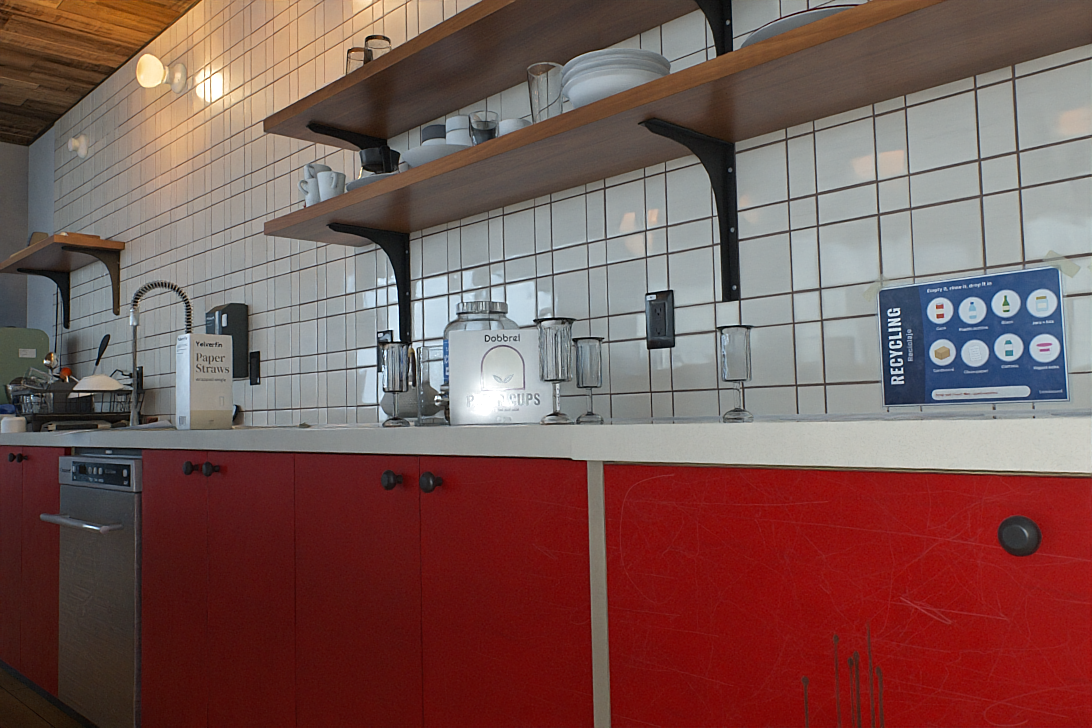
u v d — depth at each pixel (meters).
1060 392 1.306
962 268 1.412
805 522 0.859
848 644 0.824
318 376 2.823
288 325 2.970
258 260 3.137
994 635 0.734
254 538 1.745
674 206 1.826
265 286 3.095
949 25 1.216
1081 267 1.292
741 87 1.430
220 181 3.375
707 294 1.762
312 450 1.546
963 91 1.420
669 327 1.820
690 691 0.950
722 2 1.747
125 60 4.128
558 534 1.147
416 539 1.365
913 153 1.473
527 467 1.192
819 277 1.591
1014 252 1.358
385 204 2.148
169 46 3.767
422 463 1.359
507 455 1.184
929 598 0.772
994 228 1.379
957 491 0.758
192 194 3.559
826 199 1.584
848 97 1.487
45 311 4.976
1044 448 0.687
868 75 1.391
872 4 1.212
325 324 2.800
